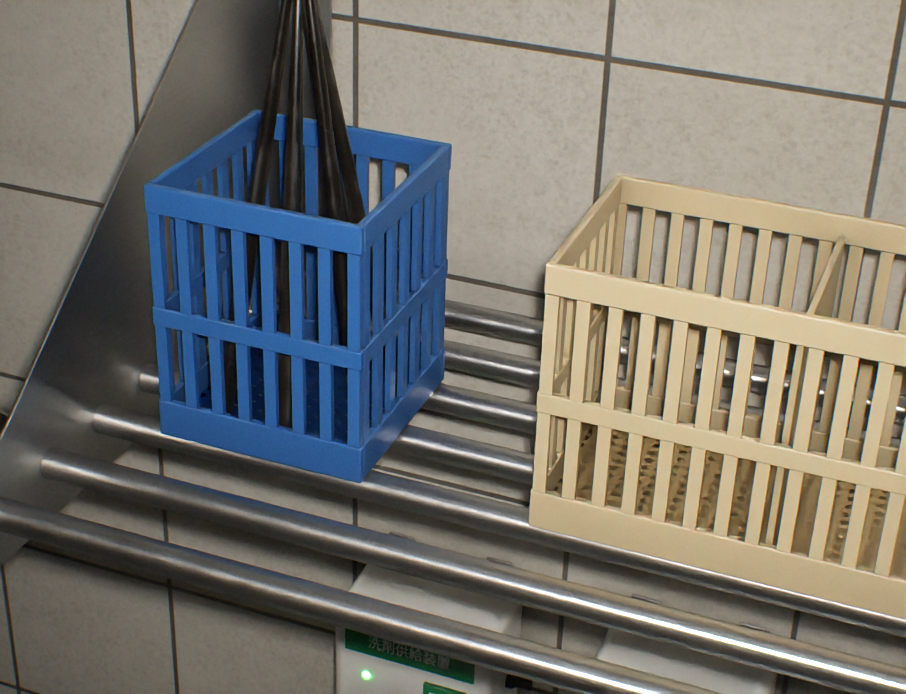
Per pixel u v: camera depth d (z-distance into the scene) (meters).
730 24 0.822
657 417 0.683
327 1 0.898
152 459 1.112
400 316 0.762
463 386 0.987
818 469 0.664
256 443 0.770
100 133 1.000
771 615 0.982
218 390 0.764
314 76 0.719
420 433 0.800
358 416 0.740
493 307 0.953
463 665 0.998
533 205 0.912
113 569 1.178
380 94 0.915
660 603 1.009
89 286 0.780
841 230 0.725
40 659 1.255
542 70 0.872
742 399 0.662
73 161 1.018
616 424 0.690
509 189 0.913
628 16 0.840
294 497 1.080
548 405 0.698
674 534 0.705
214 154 0.774
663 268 0.900
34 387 0.752
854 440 0.771
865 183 0.835
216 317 0.744
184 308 0.748
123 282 0.810
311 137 0.804
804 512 0.740
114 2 0.952
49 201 1.040
